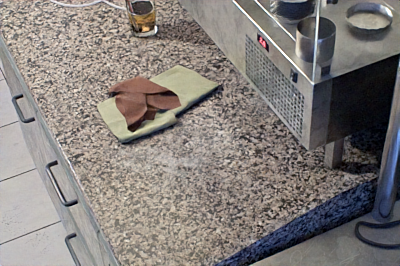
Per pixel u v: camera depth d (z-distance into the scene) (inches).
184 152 71.89
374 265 58.79
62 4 90.31
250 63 69.43
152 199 67.83
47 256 104.29
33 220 109.04
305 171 69.44
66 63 82.46
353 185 61.64
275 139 72.60
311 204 61.09
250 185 68.51
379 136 72.26
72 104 77.56
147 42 84.49
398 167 57.46
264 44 65.00
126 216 66.55
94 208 67.37
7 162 117.69
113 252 64.25
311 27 62.57
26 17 89.04
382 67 61.91
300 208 61.09
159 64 81.61
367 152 70.82
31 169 116.38
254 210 66.38
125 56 82.88
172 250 63.66
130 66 81.59
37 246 105.62
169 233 64.97
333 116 63.05
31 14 89.44
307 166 69.88
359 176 62.32
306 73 60.37
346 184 61.75
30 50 84.42
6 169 116.62
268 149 71.68
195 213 66.44
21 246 105.74
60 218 102.04
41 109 77.35
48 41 85.47
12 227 108.28
